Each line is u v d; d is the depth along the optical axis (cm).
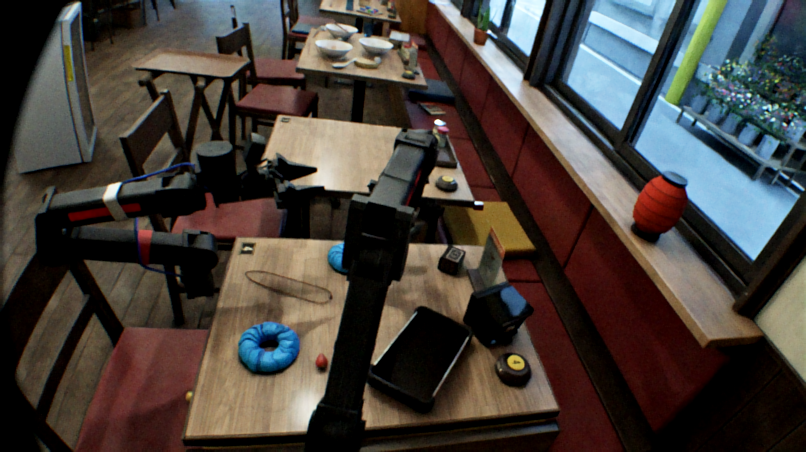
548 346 137.2
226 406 70.0
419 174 71.3
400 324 94.6
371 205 57.7
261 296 91.0
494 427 83.3
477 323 95.5
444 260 110.4
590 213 145.0
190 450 65.0
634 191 129.5
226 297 88.2
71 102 193.1
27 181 191.8
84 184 203.2
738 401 92.6
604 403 124.9
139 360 96.5
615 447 113.3
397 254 59.2
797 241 79.4
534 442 87.0
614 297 129.2
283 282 95.8
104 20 411.8
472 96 275.6
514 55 232.0
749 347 88.9
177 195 70.6
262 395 73.5
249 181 76.9
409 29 464.0
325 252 107.1
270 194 79.8
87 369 130.9
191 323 158.5
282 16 337.0
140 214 69.7
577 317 152.4
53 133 195.1
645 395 114.4
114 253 71.2
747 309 91.2
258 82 258.3
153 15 466.9
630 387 120.5
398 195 60.8
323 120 167.3
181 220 139.0
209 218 143.4
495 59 226.0
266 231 145.6
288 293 93.3
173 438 85.1
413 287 104.9
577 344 141.7
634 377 119.1
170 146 250.5
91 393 125.1
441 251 118.9
